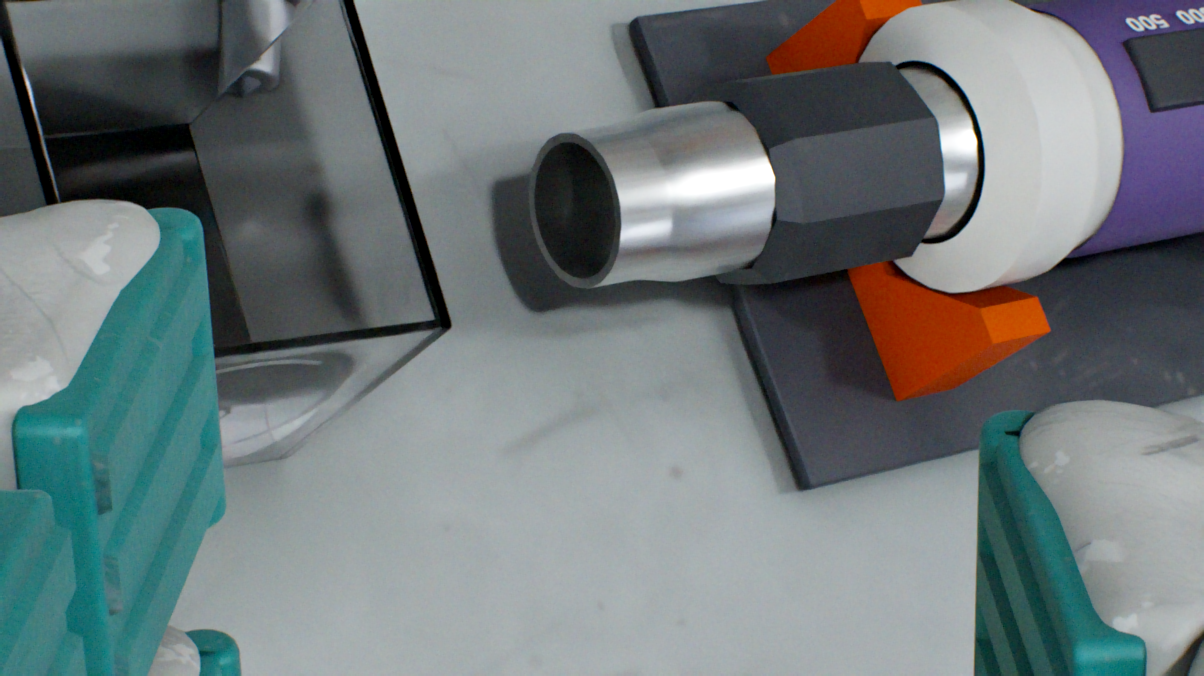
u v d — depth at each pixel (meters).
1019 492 0.168
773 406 0.742
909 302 0.749
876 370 0.758
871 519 0.751
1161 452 0.169
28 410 0.150
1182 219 0.752
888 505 0.755
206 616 0.654
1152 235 0.754
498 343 0.716
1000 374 0.777
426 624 0.680
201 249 0.171
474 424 0.705
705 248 0.675
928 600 0.751
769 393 0.743
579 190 0.690
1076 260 0.805
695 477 0.730
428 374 0.704
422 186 0.722
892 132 0.694
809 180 0.681
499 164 0.735
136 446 0.156
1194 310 0.819
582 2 0.765
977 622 0.180
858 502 0.751
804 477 0.737
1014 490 0.169
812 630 0.730
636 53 0.768
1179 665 0.154
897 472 0.760
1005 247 0.717
